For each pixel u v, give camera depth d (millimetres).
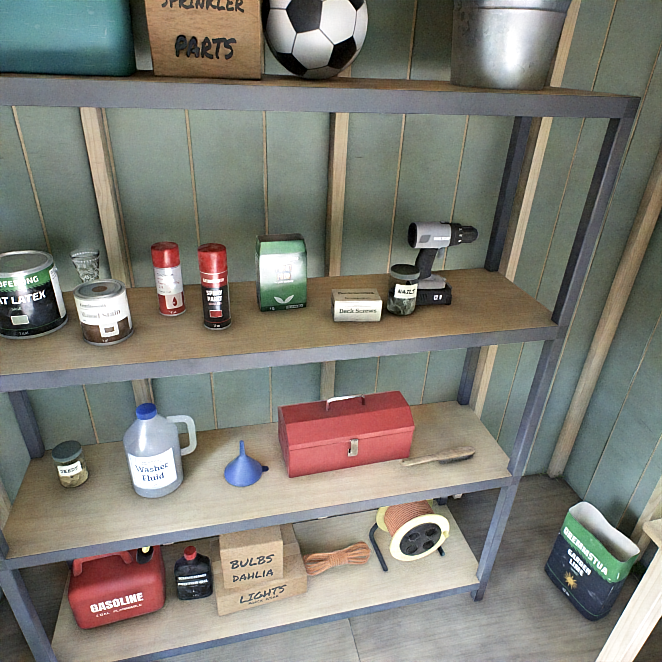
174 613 1679
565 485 2426
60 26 814
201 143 1377
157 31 888
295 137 1428
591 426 2249
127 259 1488
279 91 866
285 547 1806
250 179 1455
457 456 1586
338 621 1799
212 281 1132
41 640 1418
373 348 1186
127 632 1619
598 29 1481
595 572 1759
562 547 1888
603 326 2047
